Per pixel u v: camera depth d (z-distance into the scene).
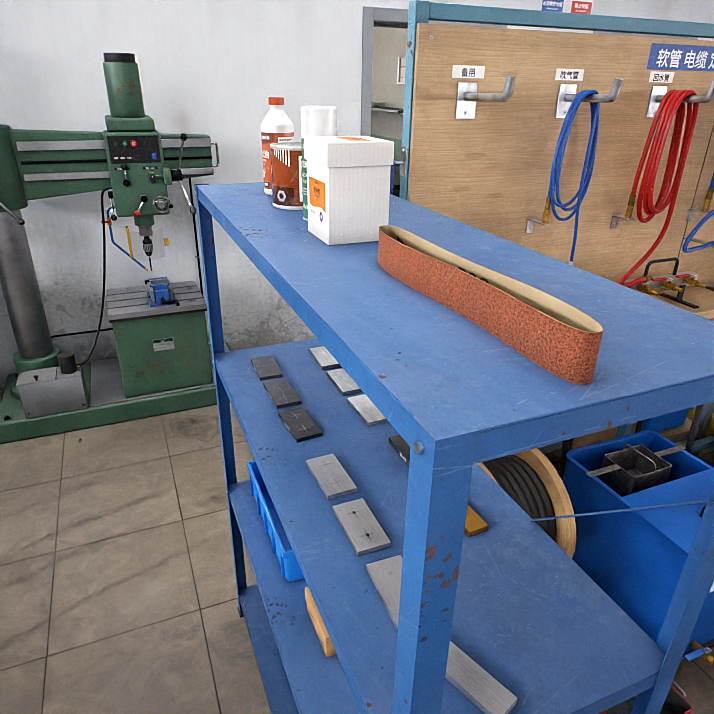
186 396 3.243
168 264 3.568
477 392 0.484
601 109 1.711
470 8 1.452
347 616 0.826
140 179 2.809
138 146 2.744
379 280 0.753
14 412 3.012
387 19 3.465
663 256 2.078
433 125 1.523
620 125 1.762
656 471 1.937
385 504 1.047
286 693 1.676
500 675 0.748
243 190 1.350
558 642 0.794
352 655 0.770
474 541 0.966
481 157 1.619
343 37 3.421
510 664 0.762
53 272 3.331
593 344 0.483
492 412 0.455
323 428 1.273
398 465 1.154
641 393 0.492
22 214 3.150
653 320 0.641
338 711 1.166
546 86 1.607
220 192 1.321
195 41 3.133
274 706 1.640
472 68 1.500
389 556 0.932
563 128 1.560
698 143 1.919
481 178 1.648
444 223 1.067
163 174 2.827
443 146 1.560
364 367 0.532
